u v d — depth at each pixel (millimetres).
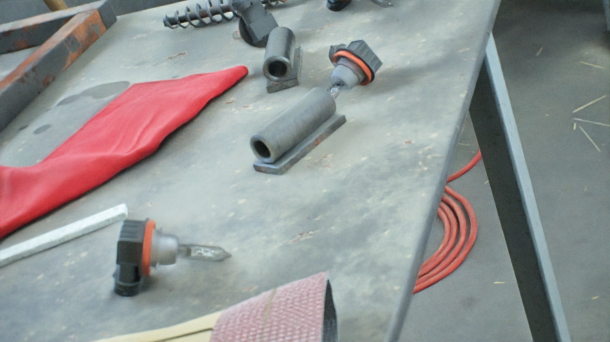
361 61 648
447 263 1927
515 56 2675
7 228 628
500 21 2920
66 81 882
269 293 448
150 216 596
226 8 879
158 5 2751
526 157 2197
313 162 590
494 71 875
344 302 456
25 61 885
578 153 2142
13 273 587
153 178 642
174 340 430
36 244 600
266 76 701
